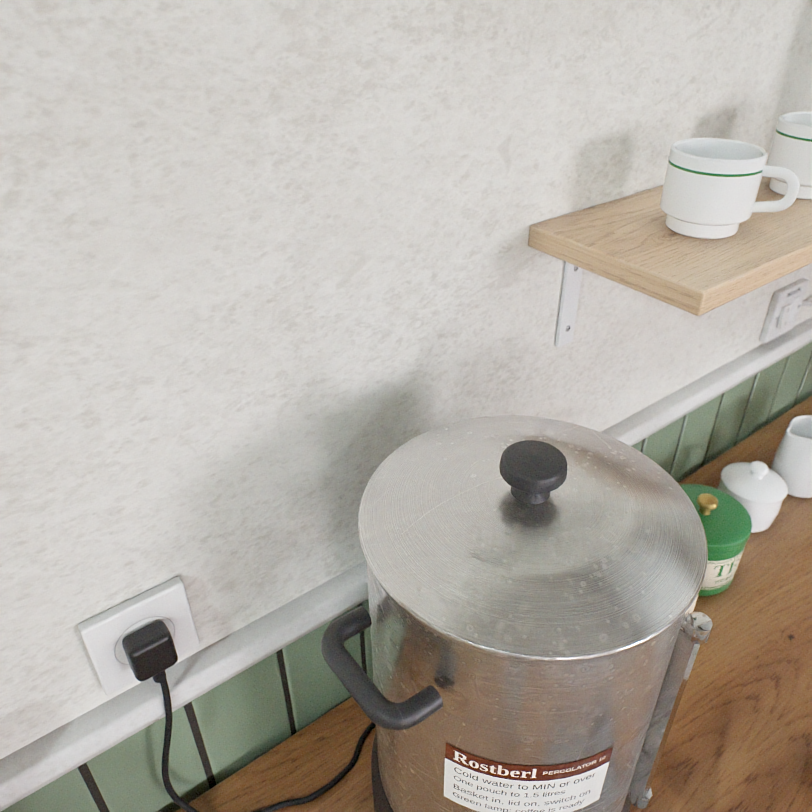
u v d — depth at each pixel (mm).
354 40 476
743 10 717
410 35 500
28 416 455
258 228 495
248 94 449
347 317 580
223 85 437
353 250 554
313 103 479
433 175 569
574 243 627
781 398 1271
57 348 447
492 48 549
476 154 587
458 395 714
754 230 647
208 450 555
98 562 539
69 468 489
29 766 561
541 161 637
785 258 598
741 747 756
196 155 446
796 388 1296
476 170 595
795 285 1078
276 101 462
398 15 488
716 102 759
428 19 503
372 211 548
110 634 562
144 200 439
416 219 579
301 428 604
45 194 404
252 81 447
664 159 748
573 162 664
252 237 496
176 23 406
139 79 407
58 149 398
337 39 469
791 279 1082
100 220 429
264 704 737
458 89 546
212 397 535
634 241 626
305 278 538
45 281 425
